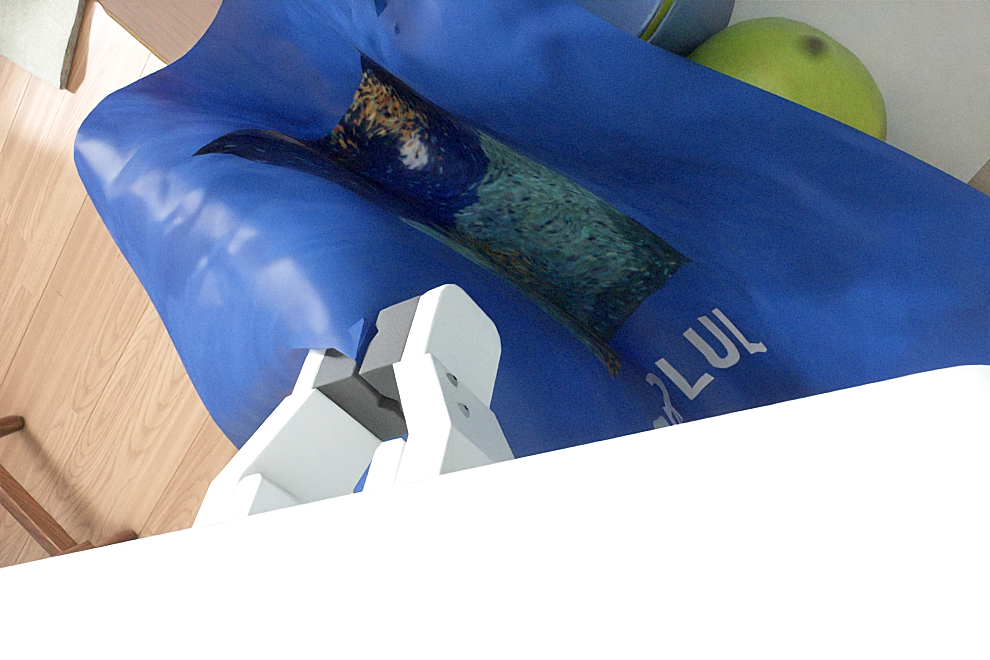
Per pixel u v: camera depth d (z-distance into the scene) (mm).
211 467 1437
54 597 140
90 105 1394
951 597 63
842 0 278
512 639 84
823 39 236
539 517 91
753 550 75
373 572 100
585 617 80
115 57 1357
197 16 500
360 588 100
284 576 109
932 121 275
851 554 70
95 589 134
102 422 1514
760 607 71
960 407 72
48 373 1544
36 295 1519
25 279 1523
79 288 1477
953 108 272
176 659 112
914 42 272
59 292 1497
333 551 107
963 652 61
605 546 84
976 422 70
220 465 1428
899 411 75
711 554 77
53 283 1498
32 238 1498
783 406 83
